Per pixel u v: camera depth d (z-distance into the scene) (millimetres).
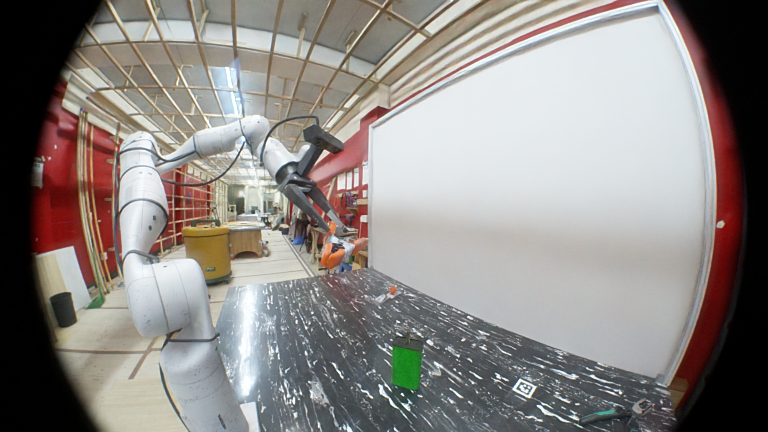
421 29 1299
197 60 1297
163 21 814
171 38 861
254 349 458
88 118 908
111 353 578
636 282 281
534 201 518
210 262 2131
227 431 169
